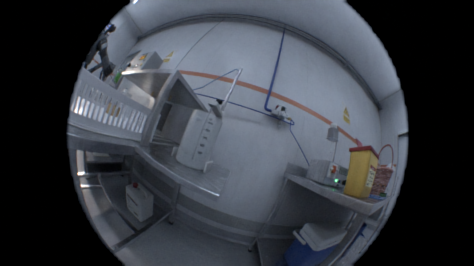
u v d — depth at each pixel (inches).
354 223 3.46
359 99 36.83
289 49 40.95
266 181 32.39
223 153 33.98
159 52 43.97
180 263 10.26
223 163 33.53
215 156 33.89
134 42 51.23
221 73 38.45
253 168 33.12
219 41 42.20
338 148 33.05
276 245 21.05
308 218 29.16
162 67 40.94
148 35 54.87
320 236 11.17
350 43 21.45
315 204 30.05
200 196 31.94
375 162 5.60
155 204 29.83
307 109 35.64
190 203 31.25
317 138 33.98
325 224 16.20
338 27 17.95
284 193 26.87
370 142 32.25
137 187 21.10
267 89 36.99
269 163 33.23
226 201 31.63
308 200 30.58
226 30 44.24
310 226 16.42
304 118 35.18
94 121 3.43
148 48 47.17
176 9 34.58
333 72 39.24
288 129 34.69
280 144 34.03
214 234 29.12
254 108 35.94
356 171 7.86
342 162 32.02
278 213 30.40
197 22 48.81
